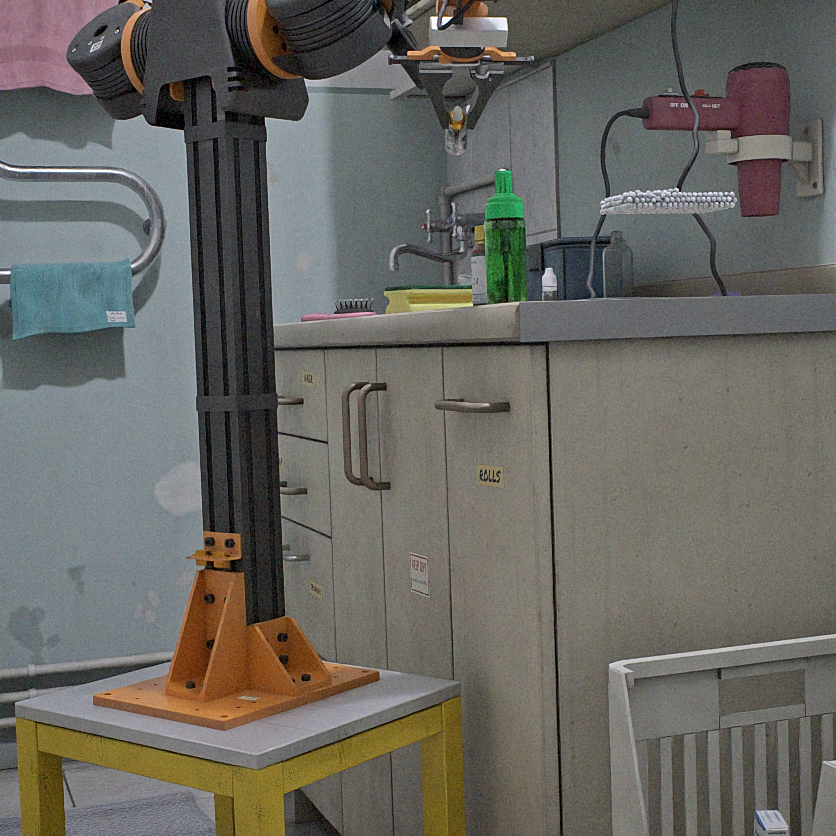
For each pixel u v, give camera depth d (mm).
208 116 1494
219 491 1522
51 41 2786
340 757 1403
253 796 1315
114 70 1562
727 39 2090
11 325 2882
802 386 1498
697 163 2187
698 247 2198
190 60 1469
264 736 1365
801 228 1941
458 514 1605
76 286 2825
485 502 1526
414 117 3147
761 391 1482
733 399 1471
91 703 1517
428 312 1614
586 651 1427
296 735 1365
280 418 2376
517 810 1486
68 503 2934
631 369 1431
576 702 1426
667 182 2277
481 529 1541
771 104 1838
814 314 1484
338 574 2090
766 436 1486
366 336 1832
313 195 3079
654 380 1440
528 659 1438
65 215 2908
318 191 3082
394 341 1734
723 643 1480
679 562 1458
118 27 1562
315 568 2212
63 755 1488
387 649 1883
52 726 1498
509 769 1501
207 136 1494
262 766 1314
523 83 2763
